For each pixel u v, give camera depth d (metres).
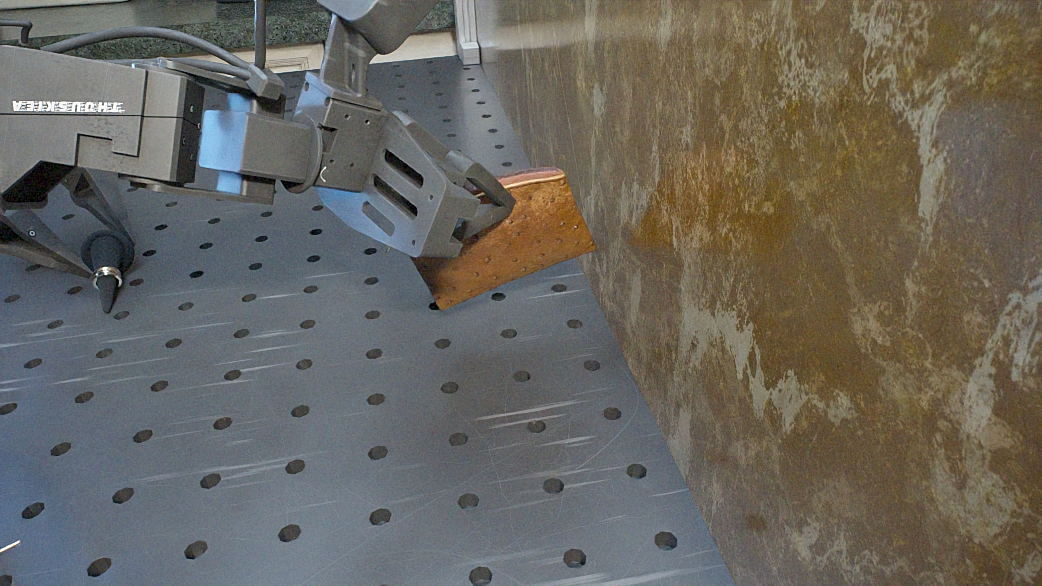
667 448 0.460
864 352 0.237
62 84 0.293
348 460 0.463
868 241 0.227
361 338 0.568
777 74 0.266
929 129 0.194
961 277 0.190
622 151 0.468
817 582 0.291
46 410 0.515
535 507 0.426
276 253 0.682
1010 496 0.184
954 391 0.198
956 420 0.199
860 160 0.225
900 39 0.200
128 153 0.300
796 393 0.286
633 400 0.497
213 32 1.174
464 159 0.396
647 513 0.419
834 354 0.255
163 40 1.165
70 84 0.294
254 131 0.339
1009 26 0.164
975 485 0.195
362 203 0.387
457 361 0.540
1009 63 0.166
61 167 0.330
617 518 0.417
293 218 0.738
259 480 0.453
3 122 0.291
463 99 1.005
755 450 0.331
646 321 0.468
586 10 0.505
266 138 0.344
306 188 0.363
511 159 0.833
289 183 0.373
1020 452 0.179
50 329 0.597
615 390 0.506
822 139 0.244
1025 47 0.161
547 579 0.387
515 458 0.458
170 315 0.606
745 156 0.300
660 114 0.391
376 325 0.581
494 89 1.027
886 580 0.243
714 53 0.315
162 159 0.306
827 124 0.240
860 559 0.257
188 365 0.550
